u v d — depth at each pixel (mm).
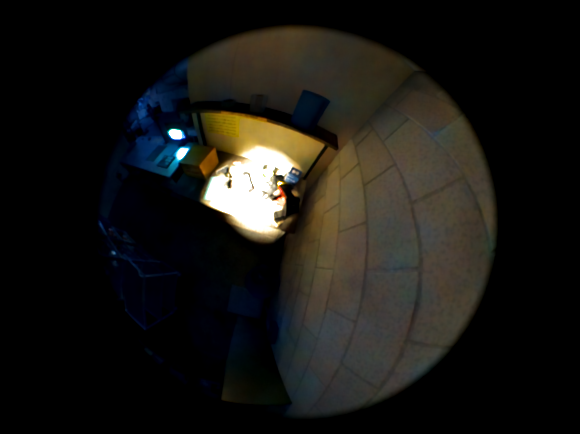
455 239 97
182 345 549
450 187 117
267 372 390
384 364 90
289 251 1416
